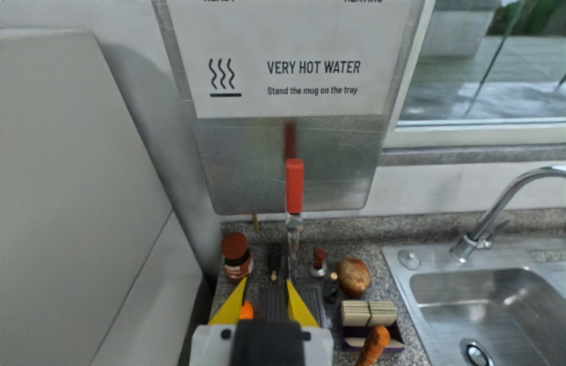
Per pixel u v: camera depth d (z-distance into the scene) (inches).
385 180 23.01
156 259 18.62
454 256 25.34
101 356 12.79
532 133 21.55
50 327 10.07
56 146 10.59
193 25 7.72
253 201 13.01
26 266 9.20
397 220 26.07
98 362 12.58
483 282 25.85
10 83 8.85
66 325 10.81
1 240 8.41
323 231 26.44
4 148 8.59
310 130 10.46
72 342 11.08
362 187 12.89
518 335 25.27
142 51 14.71
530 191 25.45
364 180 12.57
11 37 8.96
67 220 11.02
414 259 24.98
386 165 21.63
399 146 21.48
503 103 180.94
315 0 7.51
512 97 194.05
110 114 14.03
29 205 9.38
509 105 177.01
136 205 16.27
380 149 11.45
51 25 13.59
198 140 10.42
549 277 23.64
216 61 8.44
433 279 24.78
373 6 7.72
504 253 26.00
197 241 27.09
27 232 9.28
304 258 25.51
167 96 16.55
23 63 9.32
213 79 8.82
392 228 26.94
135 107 16.89
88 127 12.39
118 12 13.41
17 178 8.98
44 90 10.12
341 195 13.17
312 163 11.62
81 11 13.28
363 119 10.29
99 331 12.71
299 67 8.75
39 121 9.87
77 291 11.44
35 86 9.75
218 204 12.98
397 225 26.64
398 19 7.99
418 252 26.08
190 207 23.57
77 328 11.37
